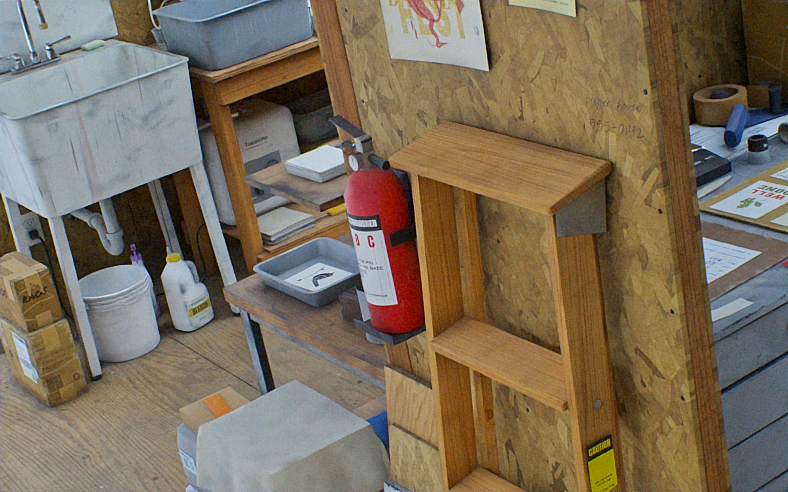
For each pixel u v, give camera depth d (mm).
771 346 2252
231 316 4776
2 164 4446
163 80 4384
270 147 4949
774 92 2922
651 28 1879
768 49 2962
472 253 2348
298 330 3131
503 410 2532
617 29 1914
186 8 4697
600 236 2113
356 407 4047
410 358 2750
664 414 2147
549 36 2037
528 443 2504
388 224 2462
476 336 2335
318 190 3055
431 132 2303
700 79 3020
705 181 2704
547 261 2249
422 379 2731
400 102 2432
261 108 4991
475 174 2124
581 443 2119
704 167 2717
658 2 1876
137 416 4241
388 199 2449
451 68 2269
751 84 3037
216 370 4425
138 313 4574
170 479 3869
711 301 2259
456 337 2353
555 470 2463
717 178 2720
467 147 2211
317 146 5149
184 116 4460
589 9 1945
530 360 2227
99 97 4276
